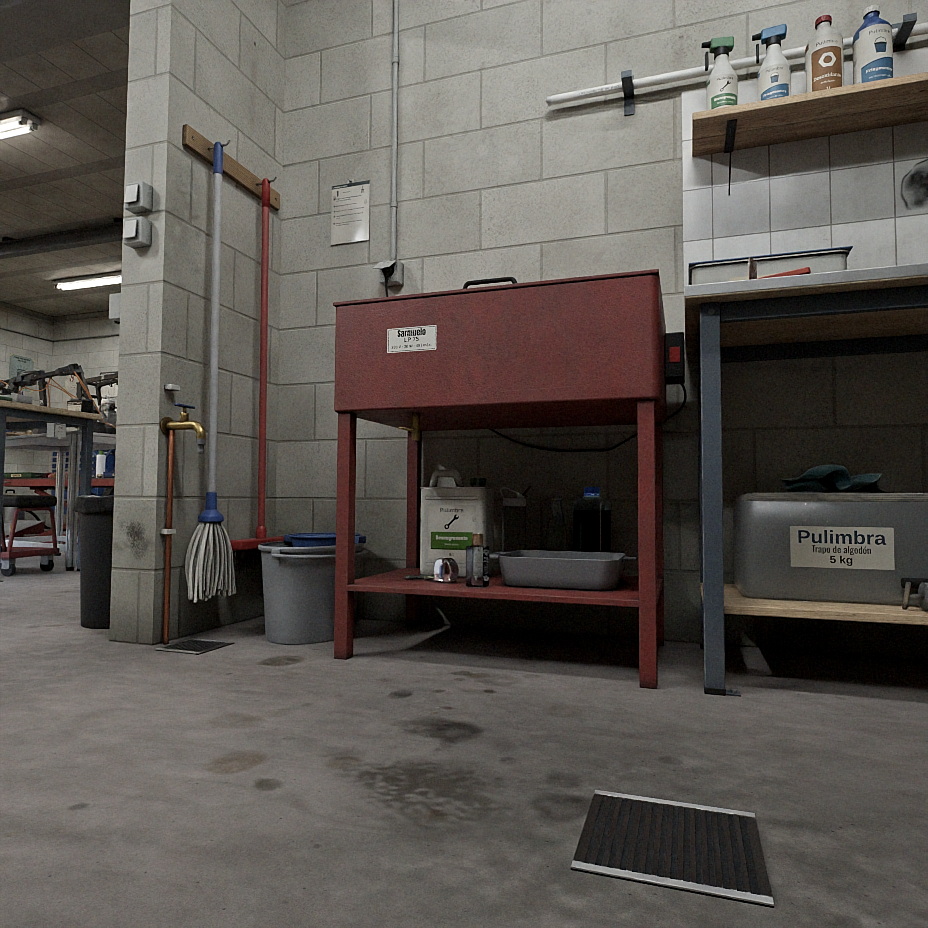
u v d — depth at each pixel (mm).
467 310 1560
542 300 1502
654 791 902
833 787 918
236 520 2112
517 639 1884
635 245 1954
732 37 1791
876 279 1262
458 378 1559
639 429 1430
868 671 1550
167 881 683
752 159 1854
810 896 664
